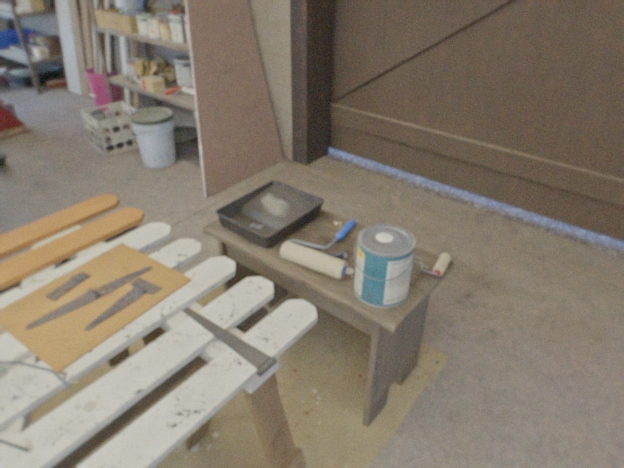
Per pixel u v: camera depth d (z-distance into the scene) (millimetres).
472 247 2642
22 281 1211
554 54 2460
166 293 1144
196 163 3523
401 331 1608
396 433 1680
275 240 1678
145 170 3419
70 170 3410
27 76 4961
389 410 1757
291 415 1737
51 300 1120
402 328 1605
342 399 1796
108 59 4242
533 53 2520
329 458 1599
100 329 1042
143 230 1381
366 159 3632
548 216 2845
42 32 5240
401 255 1321
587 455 1616
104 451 808
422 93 3021
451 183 3166
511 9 2497
